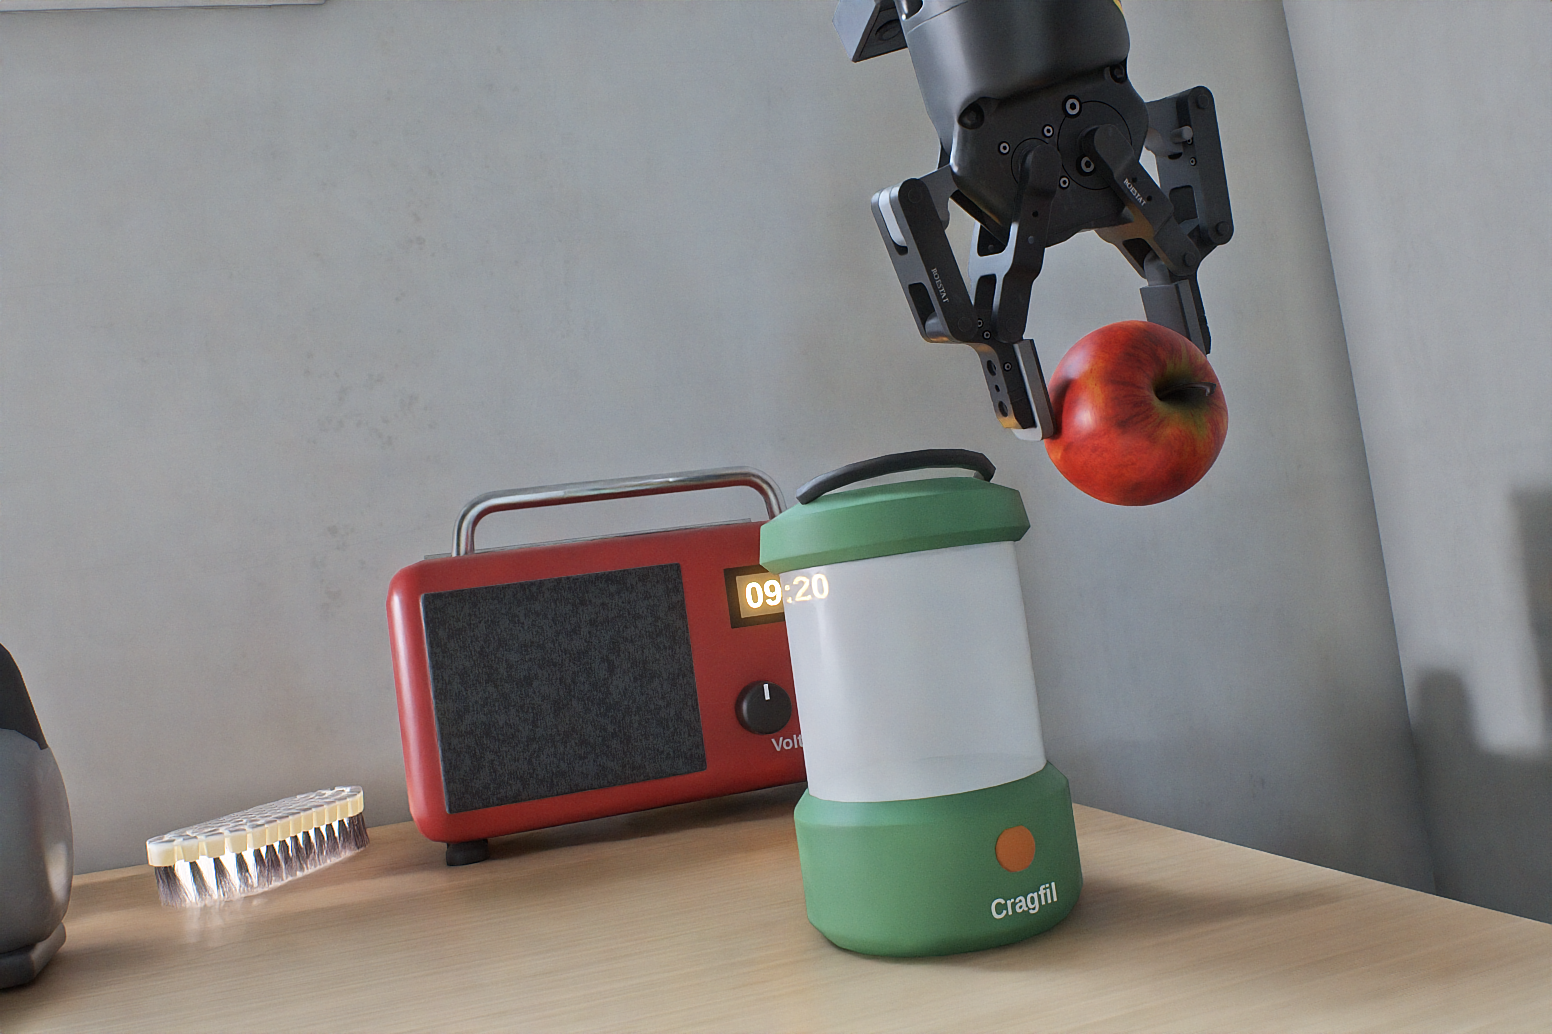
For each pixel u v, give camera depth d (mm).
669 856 521
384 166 798
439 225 804
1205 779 915
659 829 592
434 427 790
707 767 588
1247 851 392
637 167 845
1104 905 355
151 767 723
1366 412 981
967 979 306
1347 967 274
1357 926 301
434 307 798
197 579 741
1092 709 895
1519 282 821
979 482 354
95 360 738
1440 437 907
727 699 594
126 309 746
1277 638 945
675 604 590
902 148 902
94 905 578
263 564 753
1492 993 245
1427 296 903
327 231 784
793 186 875
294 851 591
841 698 344
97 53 757
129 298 747
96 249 745
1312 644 953
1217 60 989
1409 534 950
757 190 867
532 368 811
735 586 601
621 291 833
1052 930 338
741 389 849
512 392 806
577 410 816
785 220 871
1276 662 943
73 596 721
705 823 592
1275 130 997
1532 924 282
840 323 874
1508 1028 227
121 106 757
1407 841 959
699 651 593
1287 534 958
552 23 840
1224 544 941
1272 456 962
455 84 817
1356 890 332
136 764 721
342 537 767
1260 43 1003
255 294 768
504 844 608
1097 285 935
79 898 603
